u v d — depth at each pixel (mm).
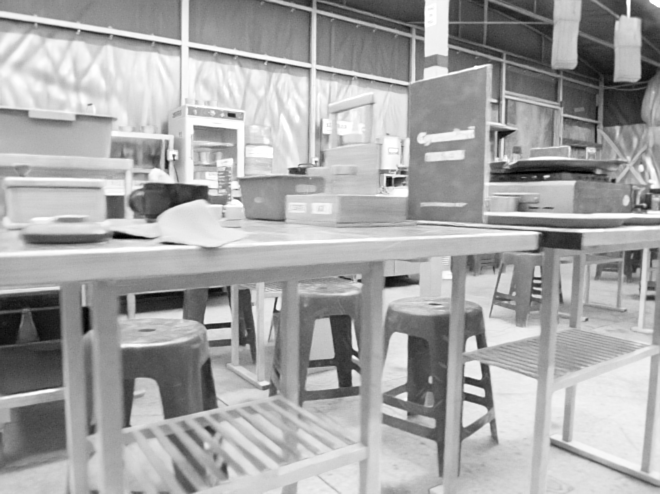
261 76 4507
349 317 2088
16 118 1397
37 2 3502
